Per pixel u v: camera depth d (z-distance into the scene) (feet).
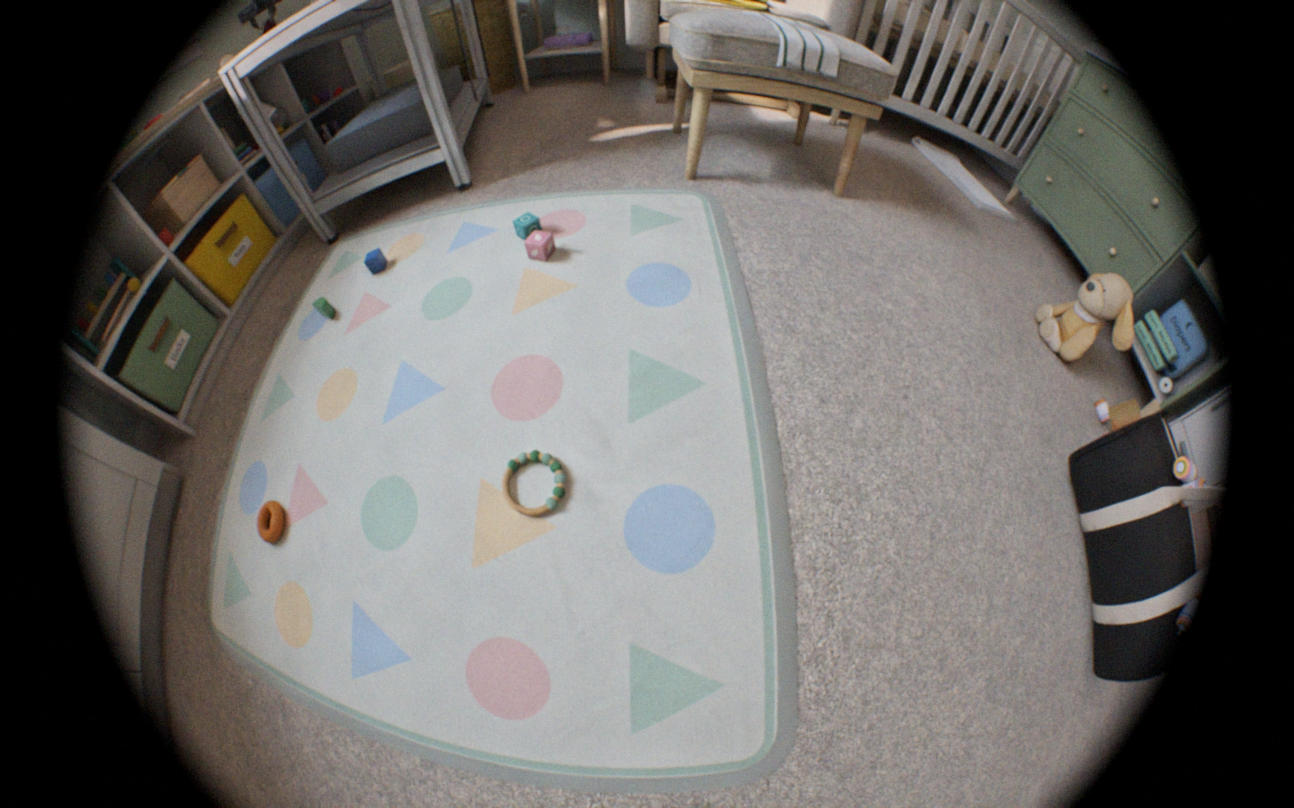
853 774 0.789
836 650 1.061
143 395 0.968
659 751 0.895
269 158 1.320
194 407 1.419
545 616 1.128
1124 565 0.659
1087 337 1.389
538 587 1.176
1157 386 1.168
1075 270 2.549
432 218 2.222
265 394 1.547
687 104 3.354
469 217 2.181
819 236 2.105
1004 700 0.793
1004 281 2.104
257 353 1.746
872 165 2.833
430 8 2.871
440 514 1.284
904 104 2.767
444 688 0.967
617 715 0.963
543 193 2.299
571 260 1.909
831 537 1.268
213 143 1.018
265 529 1.124
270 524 1.188
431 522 1.267
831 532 1.277
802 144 2.897
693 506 1.316
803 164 2.645
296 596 1.048
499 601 1.144
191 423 1.386
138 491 0.744
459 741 0.867
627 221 2.075
